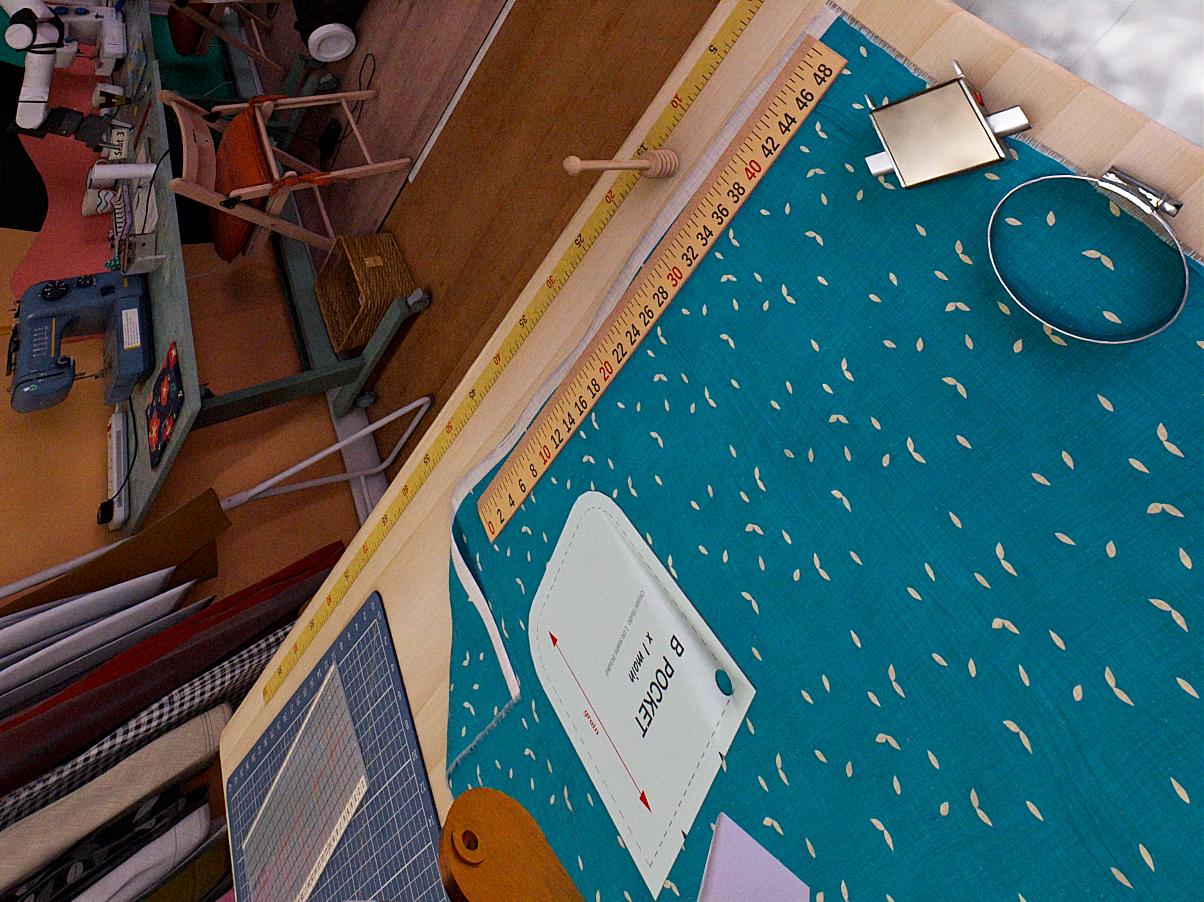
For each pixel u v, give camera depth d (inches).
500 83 79.56
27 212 89.05
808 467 13.70
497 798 3.64
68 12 106.34
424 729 20.39
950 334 12.33
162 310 67.74
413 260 85.94
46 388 60.59
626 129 63.93
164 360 64.38
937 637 11.64
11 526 60.94
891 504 12.51
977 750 10.97
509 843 3.42
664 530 15.79
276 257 96.01
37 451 66.56
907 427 12.55
